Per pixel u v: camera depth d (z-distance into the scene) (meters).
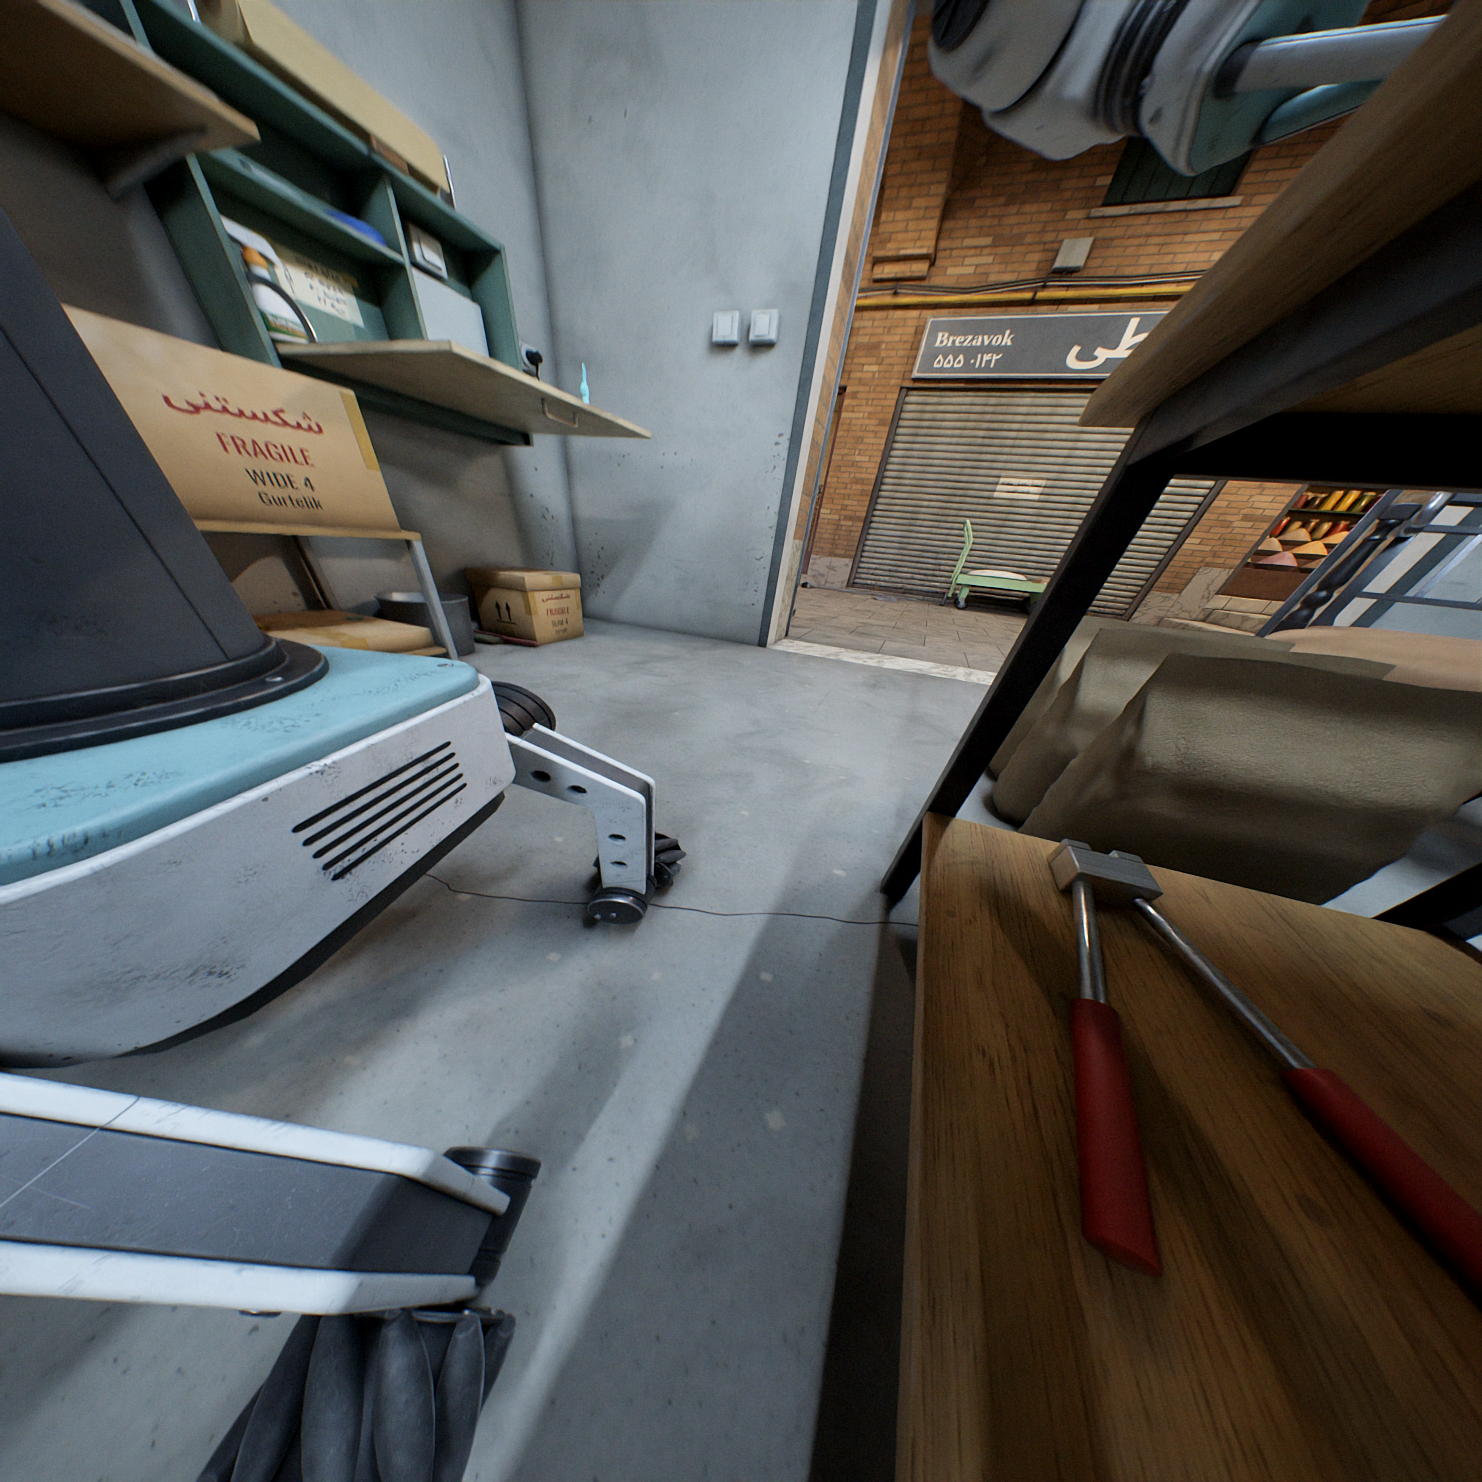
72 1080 0.308
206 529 0.652
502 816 0.626
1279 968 0.308
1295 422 0.243
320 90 0.765
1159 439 0.228
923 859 0.390
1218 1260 0.171
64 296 0.698
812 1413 0.217
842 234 1.130
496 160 1.145
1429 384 0.197
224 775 0.142
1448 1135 0.220
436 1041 0.353
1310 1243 0.178
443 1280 0.179
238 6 0.672
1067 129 0.275
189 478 0.641
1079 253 3.123
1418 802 0.396
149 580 0.161
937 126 2.841
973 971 0.282
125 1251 0.110
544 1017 0.378
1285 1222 0.183
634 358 1.403
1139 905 0.331
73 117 0.609
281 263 0.876
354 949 0.418
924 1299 0.154
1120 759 0.475
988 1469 0.126
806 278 1.170
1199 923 0.342
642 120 1.108
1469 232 0.099
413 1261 0.161
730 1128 0.319
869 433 4.159
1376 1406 0.143
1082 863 0.353
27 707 0.141
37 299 0.135
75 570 0.143
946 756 0.973
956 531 4.411
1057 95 0.258
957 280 3.439
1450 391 0.201
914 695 1.389
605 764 0.369
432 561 1.351
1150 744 0.452
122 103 0.578
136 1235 0.112
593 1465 0.199
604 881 0.436
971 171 3.125
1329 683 0.405
